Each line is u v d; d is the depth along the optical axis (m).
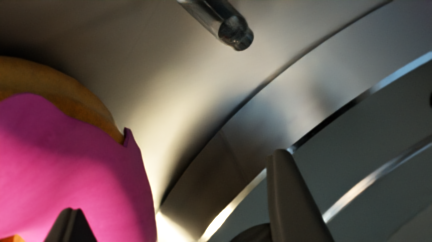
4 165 0.168
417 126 0.236
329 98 0.222
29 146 0.171
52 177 0.176
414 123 0.235
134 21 0.202
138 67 0.213
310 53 0.230
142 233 0.201
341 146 0.229
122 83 0.215
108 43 0.204
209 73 0.224
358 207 0.253
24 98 0.172
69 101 0.182
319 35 0.229
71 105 0.182
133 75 0.215
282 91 0.231
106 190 0.188
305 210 0.099
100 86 0.213
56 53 0.200
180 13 0.205
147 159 0.240
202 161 0.243
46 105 0.175
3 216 0.174
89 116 0.185
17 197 0.173
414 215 0.270
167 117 0.231
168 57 0.214
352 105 0.218
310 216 0.097
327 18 0.225
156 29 0.206
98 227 0.192
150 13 0.202
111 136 0.190
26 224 0.181
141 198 0.197
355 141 0.230
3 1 0.183
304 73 0.229
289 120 0.226
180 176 0.251
